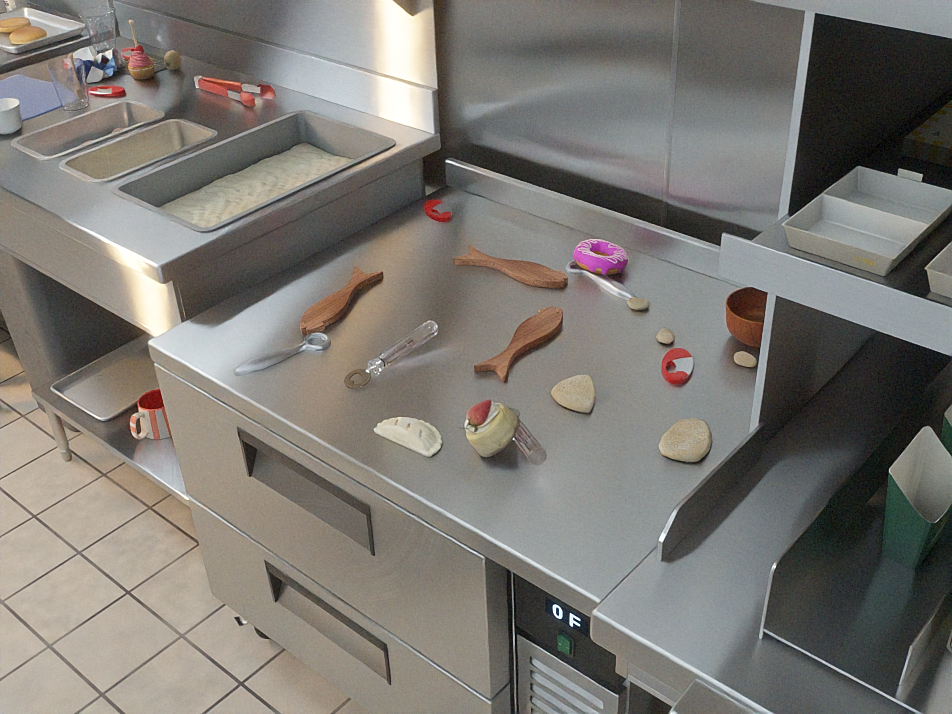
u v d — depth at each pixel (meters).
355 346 1.874
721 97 1.912
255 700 2.244
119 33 3.082
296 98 2.585
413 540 1.608
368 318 1.948
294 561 1.919
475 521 1.502
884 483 1.363
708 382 1.750
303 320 1.923
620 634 1.209
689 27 1.890
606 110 2.093
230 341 1.902
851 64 1.224
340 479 1.671
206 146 2.367
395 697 1.900
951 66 1.499
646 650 1.191
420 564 1.627
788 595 1.206
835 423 1.491
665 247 2.063
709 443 1.602
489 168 2.377
